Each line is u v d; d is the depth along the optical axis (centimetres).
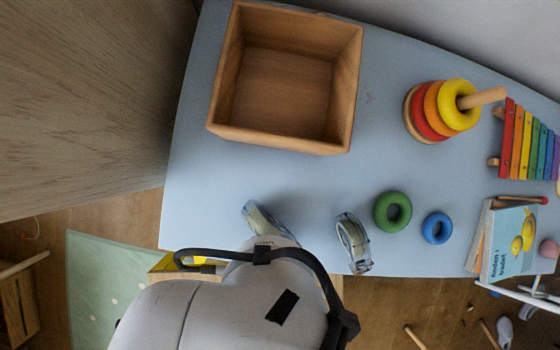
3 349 77.1
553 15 21.1
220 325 8.7
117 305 82.2
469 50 36.0
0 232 77.4
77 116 17.3
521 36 27.5
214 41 32.7
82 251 80.7
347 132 23.8
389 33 34.8
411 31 36.0
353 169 34.7
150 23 25.2
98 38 17.5
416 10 30.6
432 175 35.8
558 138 35.7
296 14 23.3
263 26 26.5
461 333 96.0
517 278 98.5
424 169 35.6
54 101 14.5
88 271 81.0
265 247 14.7
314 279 14.8
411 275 35.9
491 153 36.8
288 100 32.9
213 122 22.9
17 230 78.3
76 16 14.3
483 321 94.3
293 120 33.0
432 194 35.9
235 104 32.4
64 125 16.0
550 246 36.1
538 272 38.9
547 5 20.2
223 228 33.3
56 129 15.2
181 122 32.6
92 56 17.4
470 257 36.2
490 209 34.6
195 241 33.1
